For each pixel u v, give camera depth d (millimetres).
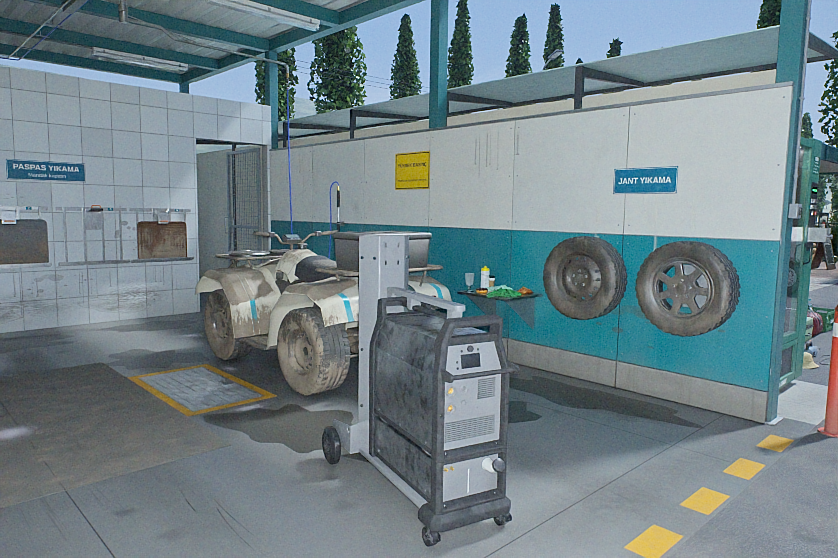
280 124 8150
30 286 6032
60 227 6170
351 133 6816
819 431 3508
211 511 2484
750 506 2596
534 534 2343
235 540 2269
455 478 2272
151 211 6778
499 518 2387
